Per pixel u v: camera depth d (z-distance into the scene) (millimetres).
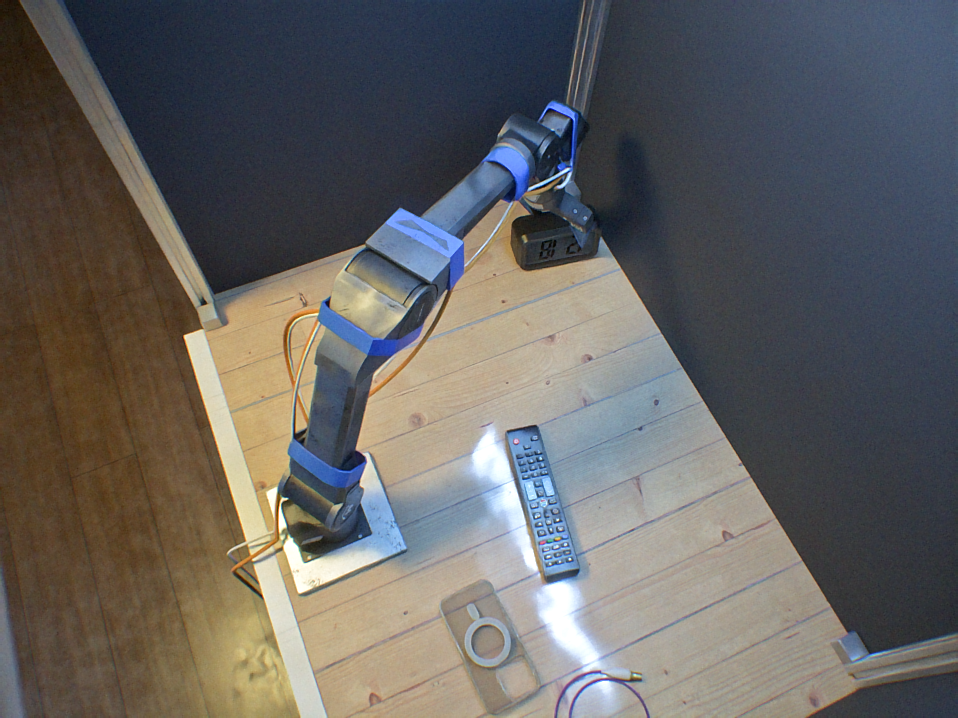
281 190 1068
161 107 877
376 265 755
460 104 1071
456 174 1196
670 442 1107
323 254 1227
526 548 1032
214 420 1107
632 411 1127
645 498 1068
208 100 895
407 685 951
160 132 905
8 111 2299
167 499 1774
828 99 702
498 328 1185
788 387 922
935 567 790
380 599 997
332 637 974
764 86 776
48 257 2067
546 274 1233
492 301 1207
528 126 888
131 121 876
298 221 1136
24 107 2308
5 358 1927
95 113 815
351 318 750
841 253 757
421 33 941
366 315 745
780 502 1033
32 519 1745
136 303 2009
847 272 759
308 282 1214
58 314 1988
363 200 1157
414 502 1056
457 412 1119
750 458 1067
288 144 1003
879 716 743
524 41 1022
